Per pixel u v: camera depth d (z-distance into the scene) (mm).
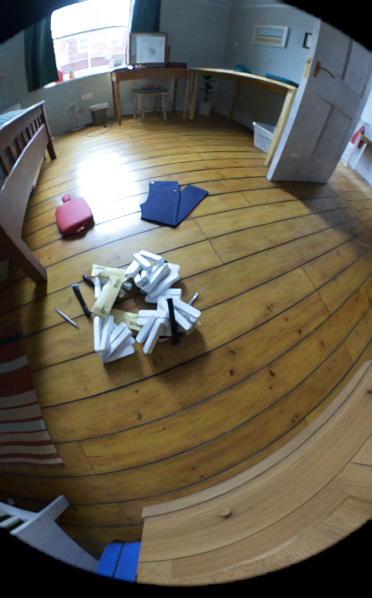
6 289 667
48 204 937
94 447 440
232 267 798
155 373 588
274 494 239
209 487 393
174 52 1152
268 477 332
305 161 1067
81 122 1714
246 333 672
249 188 1100
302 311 726
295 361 626
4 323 595
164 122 1720
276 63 861
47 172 1134
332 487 142
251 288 759
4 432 369
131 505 330
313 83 442
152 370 592
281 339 665
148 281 647
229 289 749
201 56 1271
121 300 697
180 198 975
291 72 833
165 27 690
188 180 1078
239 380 591
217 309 708
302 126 764
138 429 494
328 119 698
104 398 531
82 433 459
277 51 692
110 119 1843
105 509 299
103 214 898
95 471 391
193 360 617
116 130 1559
